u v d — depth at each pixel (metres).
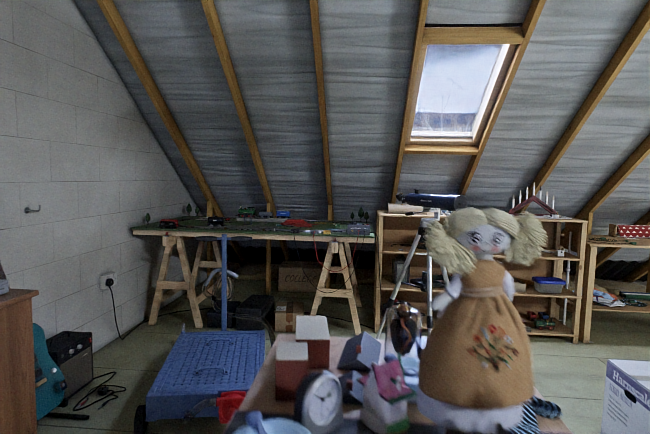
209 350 2.482
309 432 0.673
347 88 2.975
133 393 2.330
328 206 4.157
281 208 4.468
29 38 2.206
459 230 0.665
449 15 2.446
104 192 2.894
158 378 2.118
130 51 2.720
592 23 2.427
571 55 2.617
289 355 0.877
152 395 1.955
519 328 0.680
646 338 3.348
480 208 4.198
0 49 2.033
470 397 0.648
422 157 3.575
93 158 2.763
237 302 3.627
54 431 1.975
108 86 2.901
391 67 2.794
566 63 2.670
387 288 3.275
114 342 3.018
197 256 4.063
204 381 2.110
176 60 2.865
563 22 2.434
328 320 3.588
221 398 1.925
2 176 2.067
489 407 0.647
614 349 3.111
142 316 3.460
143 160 3.397
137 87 3.104
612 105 2.942
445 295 0.691
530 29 2.383
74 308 2.624
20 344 1.643
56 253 2.453
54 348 2.188
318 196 4.216
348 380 0.881
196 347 2.522
